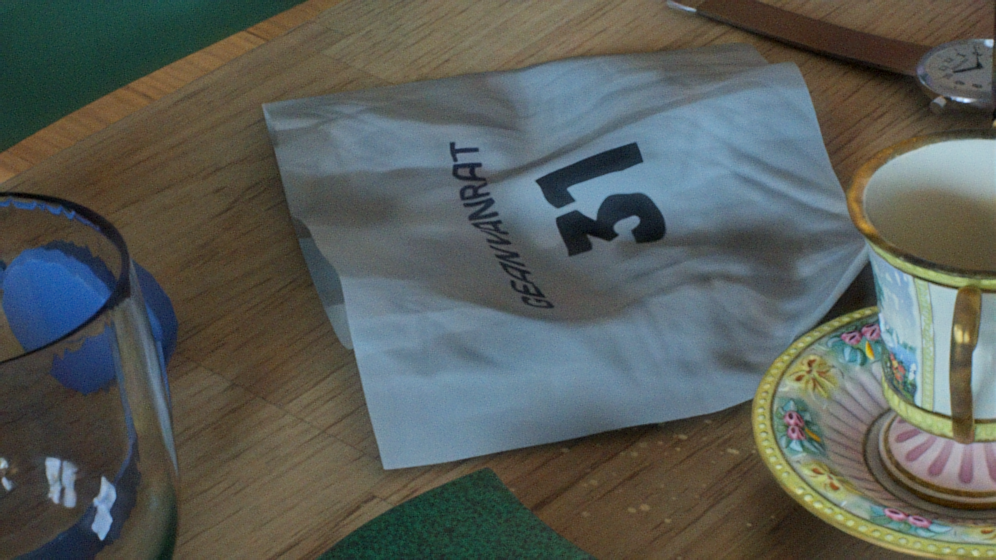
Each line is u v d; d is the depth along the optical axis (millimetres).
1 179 2288
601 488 717
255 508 716
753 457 725
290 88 901
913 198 693
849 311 780
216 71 913
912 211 694
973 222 700
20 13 919
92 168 864
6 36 918
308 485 724
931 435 703
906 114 870
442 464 729
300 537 706
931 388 676
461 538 659
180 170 861
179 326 788
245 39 2472
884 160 687
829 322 744
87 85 956
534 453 731
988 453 697
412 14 941
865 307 781
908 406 686
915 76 876
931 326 663
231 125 883
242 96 898
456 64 910
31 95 937
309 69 912
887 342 682
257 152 868
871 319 743
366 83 902
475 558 653
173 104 896
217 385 763
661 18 931
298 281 805
